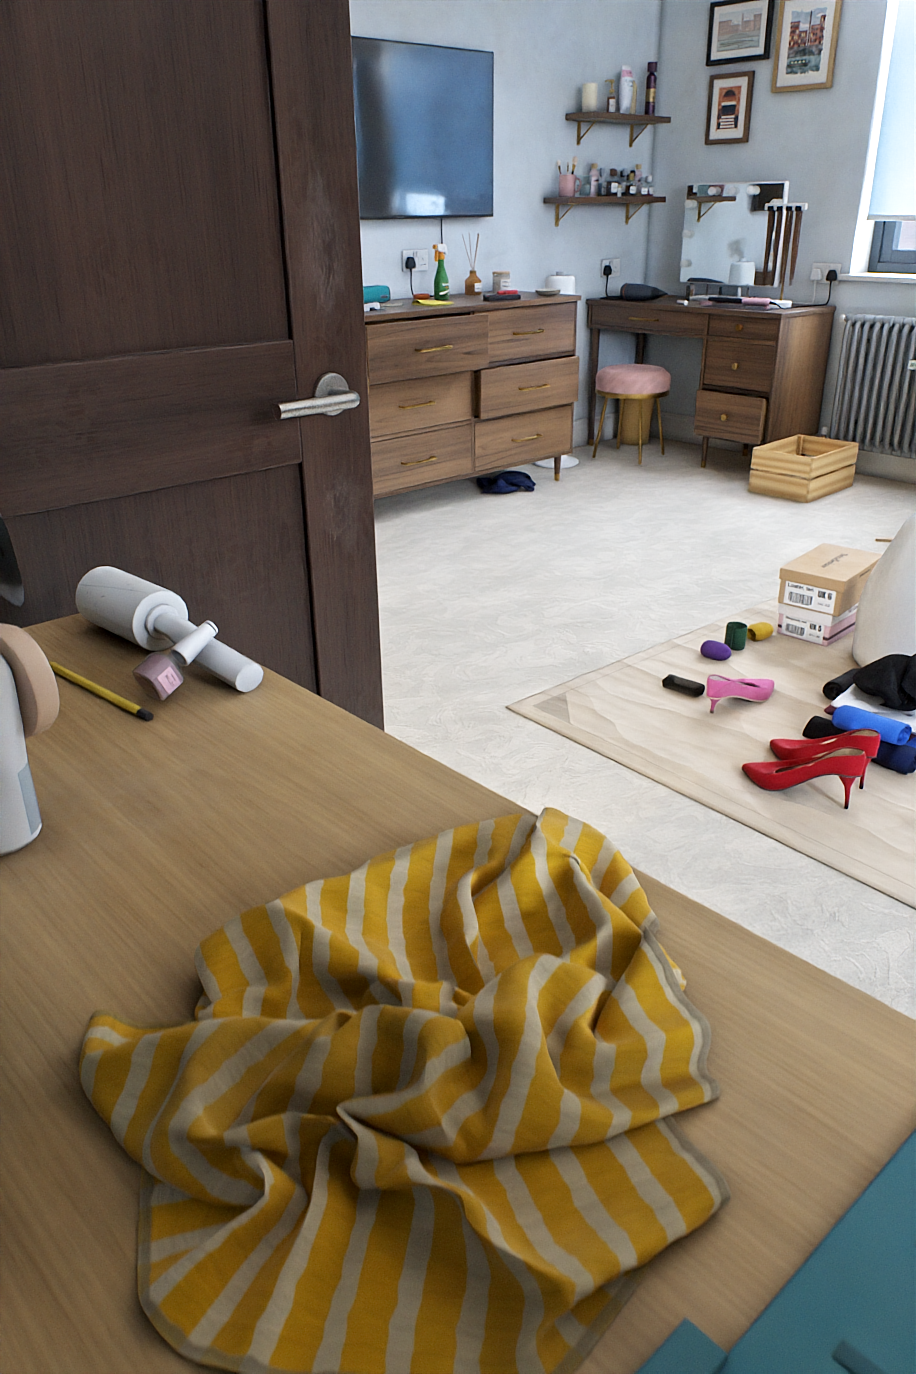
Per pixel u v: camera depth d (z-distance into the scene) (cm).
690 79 506.8
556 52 471.7
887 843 211.8
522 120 470.5
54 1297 37.1
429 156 435.8
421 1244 38.6
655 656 300.0
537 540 406.9
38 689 60.3
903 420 478.8
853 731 232.6
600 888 58.1
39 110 99.4
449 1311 36.1
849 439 486.0
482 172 457.2
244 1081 44.1
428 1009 46.9
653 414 580.9
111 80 102.8
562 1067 44.4
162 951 54.2
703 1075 45.9
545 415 468.3
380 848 62.7
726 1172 41.5
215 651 83.9
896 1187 40.4
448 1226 38.9
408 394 411.1
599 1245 37.6
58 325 106.8
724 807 225.0
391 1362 34.7
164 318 114.0
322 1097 42.9
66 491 111.6
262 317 121.8
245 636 134.4
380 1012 45.0
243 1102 43.4
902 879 200.5
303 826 65.0
